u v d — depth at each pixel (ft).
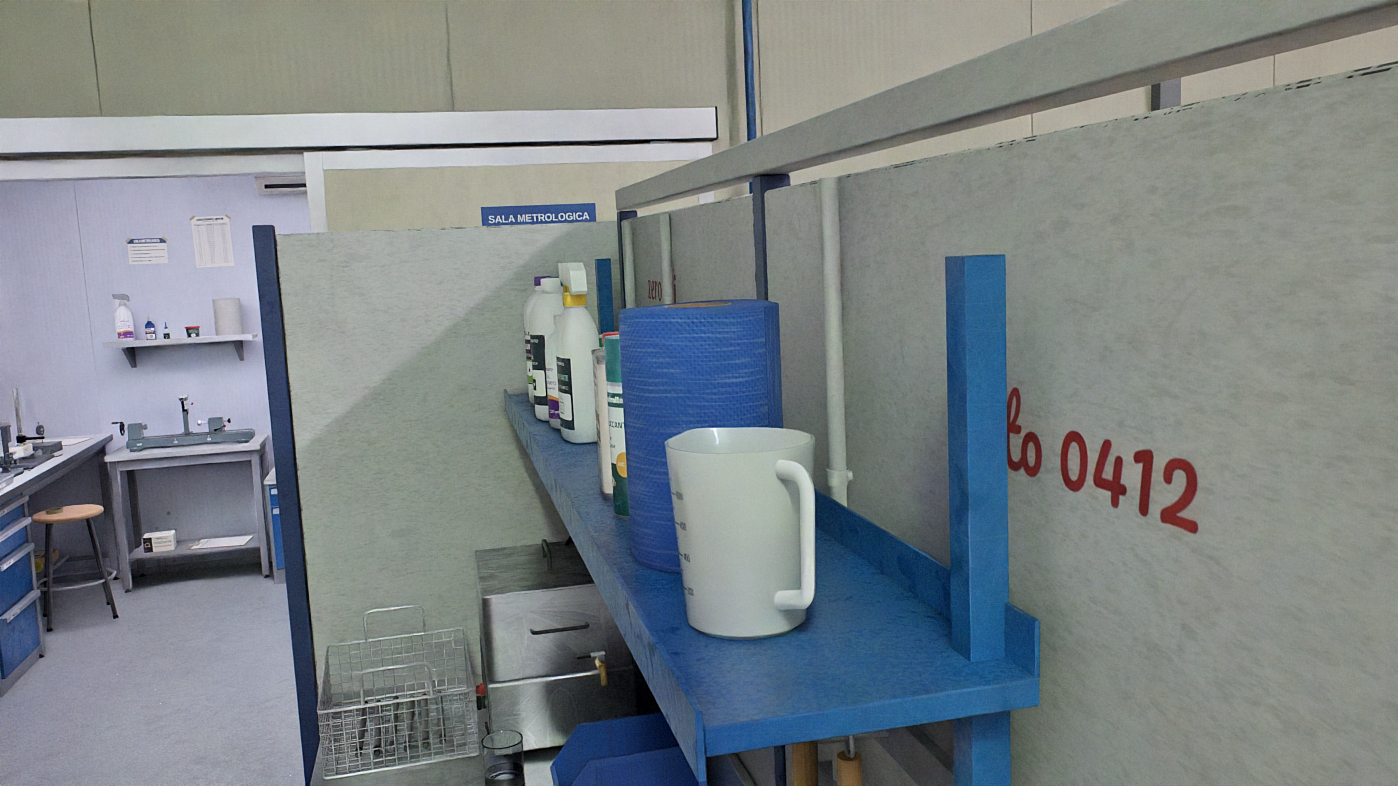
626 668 6.759
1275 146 1.799
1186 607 2.103
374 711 7.424
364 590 7.839
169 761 13.592
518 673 6.599
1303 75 13.661
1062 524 2.504
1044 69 2.403
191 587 21.008
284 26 10.877
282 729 14.374
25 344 21.119
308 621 7.769
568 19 11.508
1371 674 1.689
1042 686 2.643
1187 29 1.952
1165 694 2.185
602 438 4.311
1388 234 1.601
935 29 12.468
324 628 7.804
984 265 2.416
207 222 21.618
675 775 5.818
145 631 18.557
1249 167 1.858
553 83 11.545
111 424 21.632
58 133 10.271
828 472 3.751
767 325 3.286
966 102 2.753
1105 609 2.364
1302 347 1.774
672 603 3.038
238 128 10.627
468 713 7.365
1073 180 2.361
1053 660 2.585
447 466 7.878
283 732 14.280
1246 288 1.886
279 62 10.903
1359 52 13.813
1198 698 2.088
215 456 20.969
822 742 3.098
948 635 2.699
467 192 11.278
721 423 3.224
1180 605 2.119
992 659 2.532
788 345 4.340
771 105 12.121
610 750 6.192
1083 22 2.251
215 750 13.841
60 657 17.485
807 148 3.902
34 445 19.309
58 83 10.471
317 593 7.765
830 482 3.749
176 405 21.872
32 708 15.469
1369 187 1.627
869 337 3.528
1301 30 1.716
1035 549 2.627
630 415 3.355
